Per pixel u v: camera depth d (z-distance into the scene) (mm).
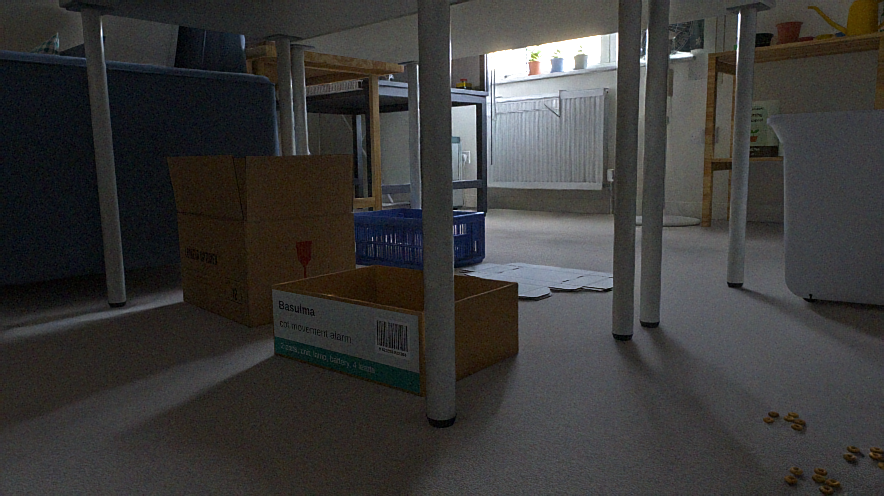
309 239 1432
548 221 3487
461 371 1013
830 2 2987
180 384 1018
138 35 1943
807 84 3084
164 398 959
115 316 1480
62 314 1511
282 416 882
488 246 2540
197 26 1709
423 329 930
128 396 970
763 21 3183
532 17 1662
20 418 896
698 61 3413
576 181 3886
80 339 1292
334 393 965
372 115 2572
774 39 2962
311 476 713
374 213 2278
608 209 3849
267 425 853
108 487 700
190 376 1055
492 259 2213
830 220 1444
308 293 1080
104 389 1003
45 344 1261
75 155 1581
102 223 1544
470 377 1025
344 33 1828
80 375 1072
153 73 1705
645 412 875
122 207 1672
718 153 3395
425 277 815
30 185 1516
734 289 1658
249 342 1246
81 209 1601
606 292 1646
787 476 690
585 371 1045
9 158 1481
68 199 1577
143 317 1466
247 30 1768
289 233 1396
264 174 1336
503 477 704
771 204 3248
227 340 1263
